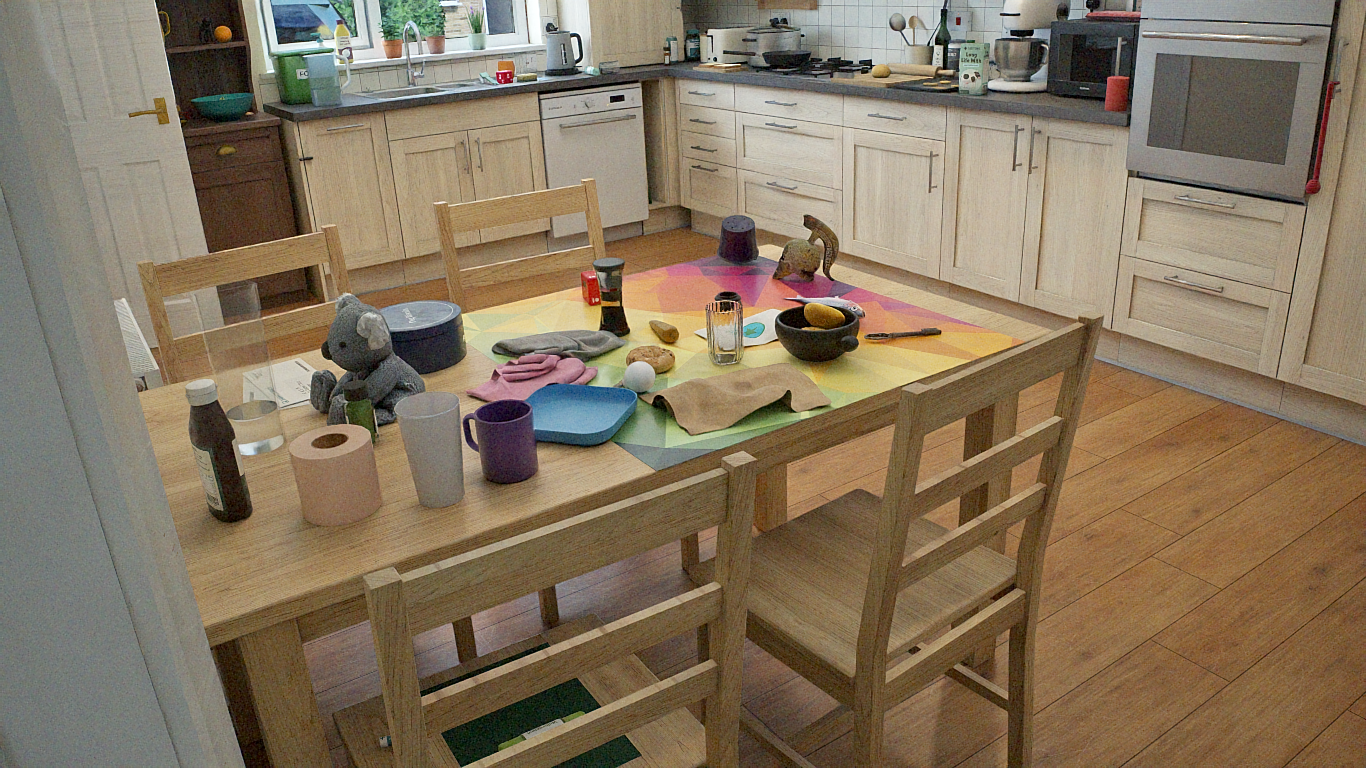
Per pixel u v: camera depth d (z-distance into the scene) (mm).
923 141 4058
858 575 1684
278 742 1255
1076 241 3581
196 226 4204
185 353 2063
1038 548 1615
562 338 1855
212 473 1305
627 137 5393
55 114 244
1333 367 2927
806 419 1560
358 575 1207
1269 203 2960
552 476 1420
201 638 307
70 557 250
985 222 3908
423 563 1253
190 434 1310
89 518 250
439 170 4887
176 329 4318
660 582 2490
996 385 1334
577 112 5181
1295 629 2178
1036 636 2215
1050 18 3800
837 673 1472
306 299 4855
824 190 4638
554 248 5439
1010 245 3825
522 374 1731
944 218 4070
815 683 1544
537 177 5183
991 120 3748
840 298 2097
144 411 1712
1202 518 2632
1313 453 2931
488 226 2429
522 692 1039
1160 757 1855
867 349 1818
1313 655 2093
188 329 4336
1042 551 1630
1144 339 3440
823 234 2174
